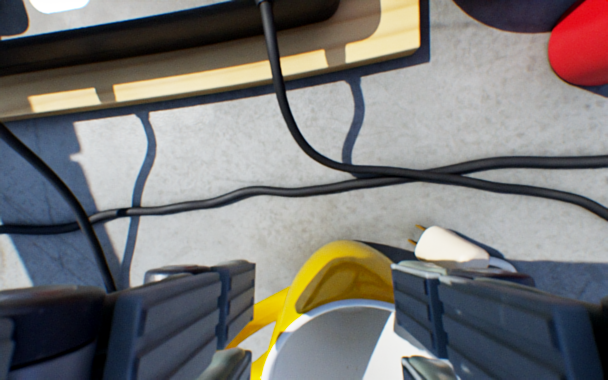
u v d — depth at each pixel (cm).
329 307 10.4
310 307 10.7
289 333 10.8
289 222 21.2
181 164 21.4
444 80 18.4
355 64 18.0
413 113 18.9
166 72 18.8
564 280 19.7
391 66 18.6
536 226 19.3
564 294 19.9
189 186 21.6
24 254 24.2
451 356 5.7
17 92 20.2
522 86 18.0
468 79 18.2
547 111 18.1
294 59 17.7
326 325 19.7
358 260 13.7
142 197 22.2
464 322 5.2
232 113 20.3
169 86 18.9
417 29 16.7
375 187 20.0
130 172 22.0
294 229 21.3
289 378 14.1
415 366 8.1
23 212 23.5
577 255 19.3
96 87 19.5
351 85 19.0
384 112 19.1
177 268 6.5
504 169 18.9
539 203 19.0
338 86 19.1
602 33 14.3
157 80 19.0
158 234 22.6
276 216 21.3
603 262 19.3
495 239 19.7
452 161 19.1
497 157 18.3
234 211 21.6
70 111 20.9
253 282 9.4
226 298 7.0
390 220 20.3
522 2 17.3
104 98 19.6
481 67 18.0
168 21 15.1
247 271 8.6
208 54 18.3
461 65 18.1
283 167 20.5
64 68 19.5
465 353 5.3
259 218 21.4
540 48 17.6
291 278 22.0
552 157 18.0
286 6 14.8
